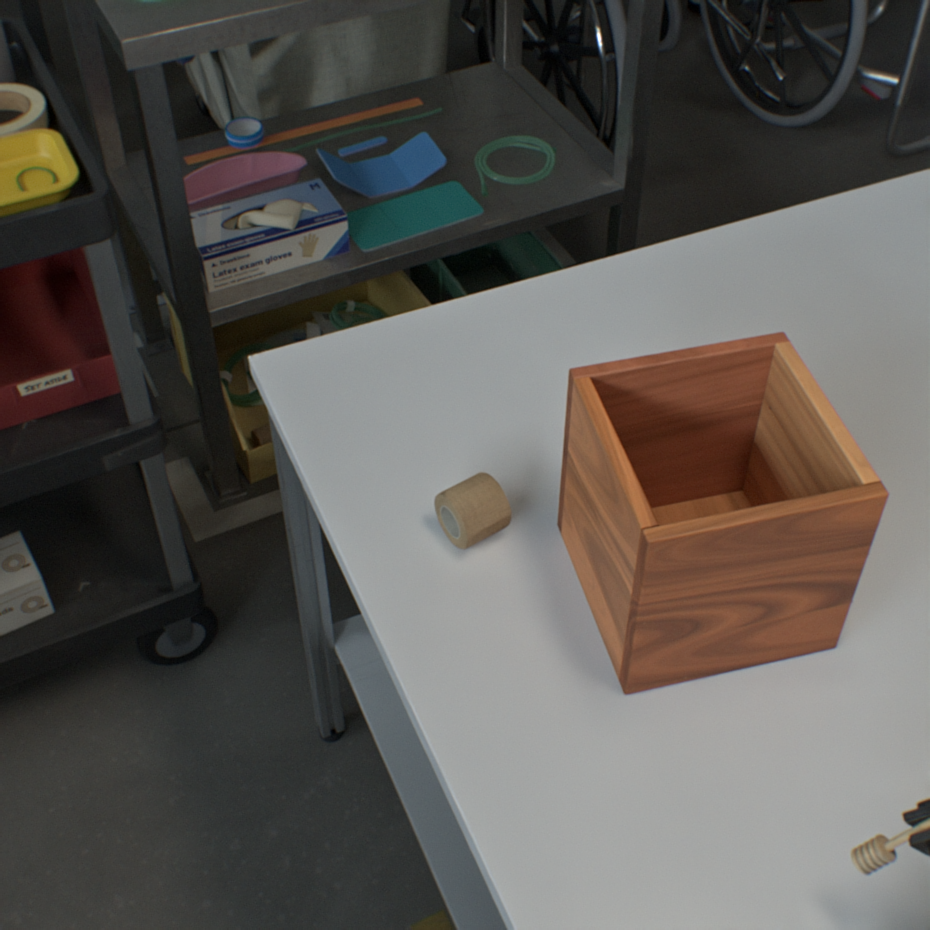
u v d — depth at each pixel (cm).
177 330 234.7
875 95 287.2
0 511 196.8
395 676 110.6
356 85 250.9
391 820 179.5
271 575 210.1
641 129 211.6
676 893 96.2
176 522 173.0
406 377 136.3
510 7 238.0
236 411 236.5
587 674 109.9
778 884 96.8
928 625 113.9
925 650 112.0
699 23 344.1
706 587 100.1
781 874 97.3
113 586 186.7
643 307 144.9
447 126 232.1
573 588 116.5
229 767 185.2
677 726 106.4
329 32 240.0
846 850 98.7
